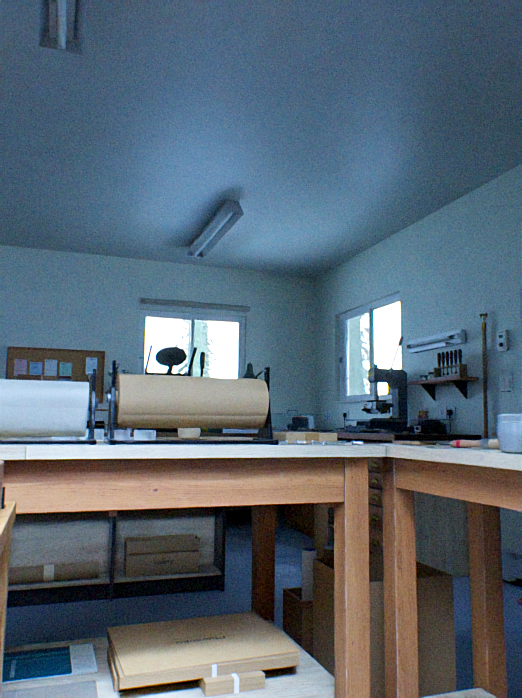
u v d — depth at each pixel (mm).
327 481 1563
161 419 1460
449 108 3028
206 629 1861
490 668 1653
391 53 2586
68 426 1386
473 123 3175
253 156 3596
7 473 1311
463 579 3631
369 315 5462
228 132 3304
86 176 3917
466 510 3757
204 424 1505
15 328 5419
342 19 2373
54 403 1373
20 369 5378
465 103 2979
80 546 3251
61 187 4106
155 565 3227
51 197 4291
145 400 1432
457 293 4177
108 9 2331
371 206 4395
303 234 5059
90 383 5567
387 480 1654
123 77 2789
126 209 4515
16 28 2450
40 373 5430
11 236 5206
